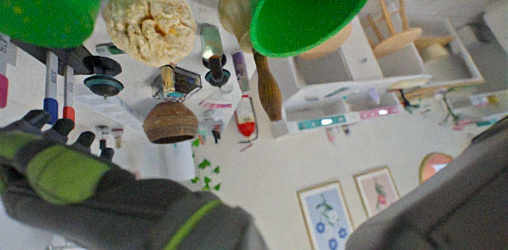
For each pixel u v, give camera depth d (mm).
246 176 1262
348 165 1474
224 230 70
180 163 691
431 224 66
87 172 85
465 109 2015
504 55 1937
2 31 81
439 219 67
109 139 593
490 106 2083
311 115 1512
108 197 79
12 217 86
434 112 1885
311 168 1392
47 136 145
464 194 72
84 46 212
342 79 1162
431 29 1903
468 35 1921
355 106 1648
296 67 1631
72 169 84
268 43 145
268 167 1316
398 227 68
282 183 1307
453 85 1466
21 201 83
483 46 2064
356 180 1432
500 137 96
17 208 83
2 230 241
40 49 172
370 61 1161
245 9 181
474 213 66
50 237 309
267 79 177
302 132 1234
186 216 76
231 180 1232
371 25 1428
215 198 98
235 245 67
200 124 663
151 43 156
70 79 203
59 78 263
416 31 1093
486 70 2070
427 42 1665
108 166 92
